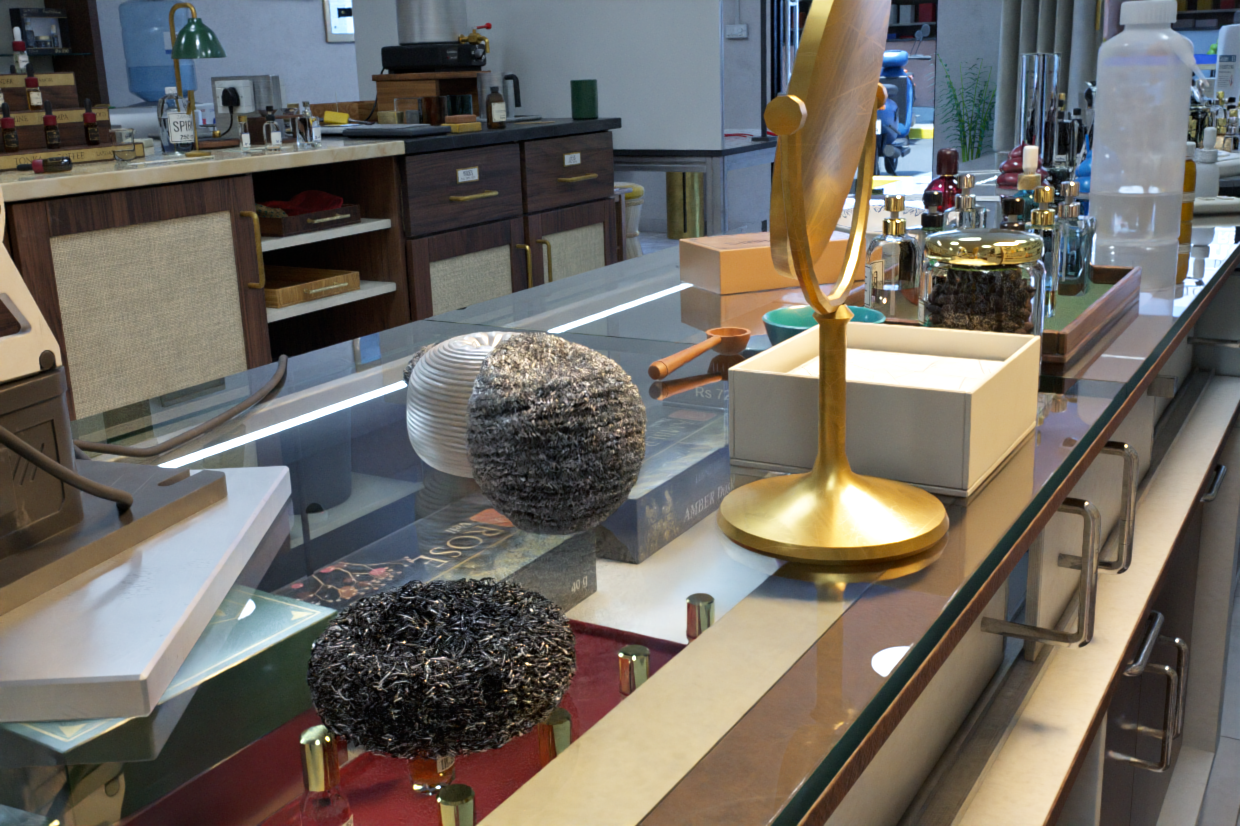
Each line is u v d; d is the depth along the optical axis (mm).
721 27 3604
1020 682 882
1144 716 1414
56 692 424
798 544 539
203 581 500
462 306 3134
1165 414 1504
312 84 6305
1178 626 1620
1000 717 837
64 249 2172
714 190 3745
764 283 1165
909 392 612
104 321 2255
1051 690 876
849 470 574
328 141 2923
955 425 605
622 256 6595
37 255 2123
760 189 7871
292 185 3052
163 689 442
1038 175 1301
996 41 6965
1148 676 1408
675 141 3742
